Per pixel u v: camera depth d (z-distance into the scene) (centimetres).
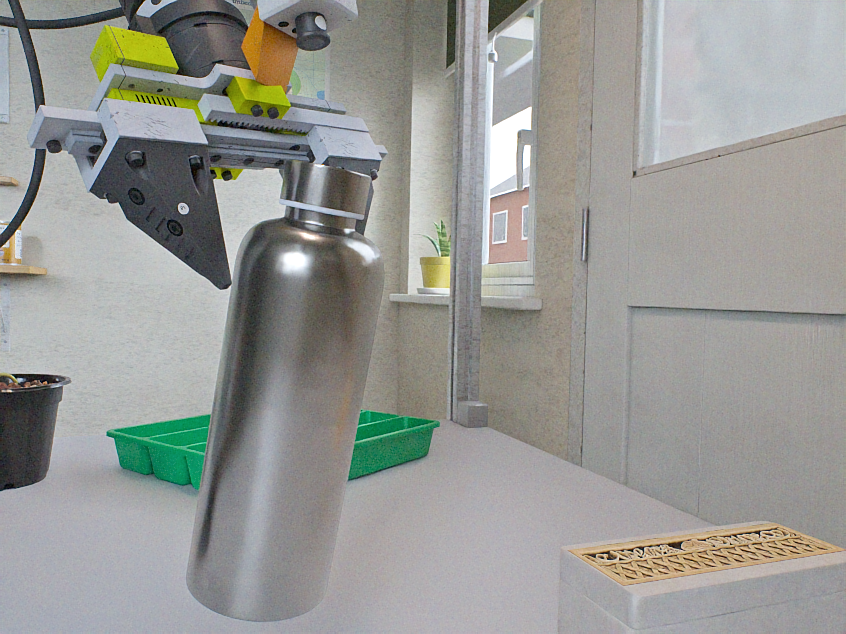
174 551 54.3
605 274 114.1
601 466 114.7
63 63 189.6
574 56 123.9
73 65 190.4
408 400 213.4
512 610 45.4
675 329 99.2
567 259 125.5
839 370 74.3
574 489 74.3
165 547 55.1
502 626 43.2
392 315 222.8
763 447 84.0
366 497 69.7
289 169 32.0
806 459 78.2
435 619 43.9
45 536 56.9
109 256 195.3
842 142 73.2
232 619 43.3
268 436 31.4
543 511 66.4
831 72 76.3
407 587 48.6
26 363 189.7
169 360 201.6
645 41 106.1
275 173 209.1
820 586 38.0
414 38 212.1
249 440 31.5
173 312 201.4
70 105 190.6
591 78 118.6
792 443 80.0
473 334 111.1
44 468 73.1
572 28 124.6
